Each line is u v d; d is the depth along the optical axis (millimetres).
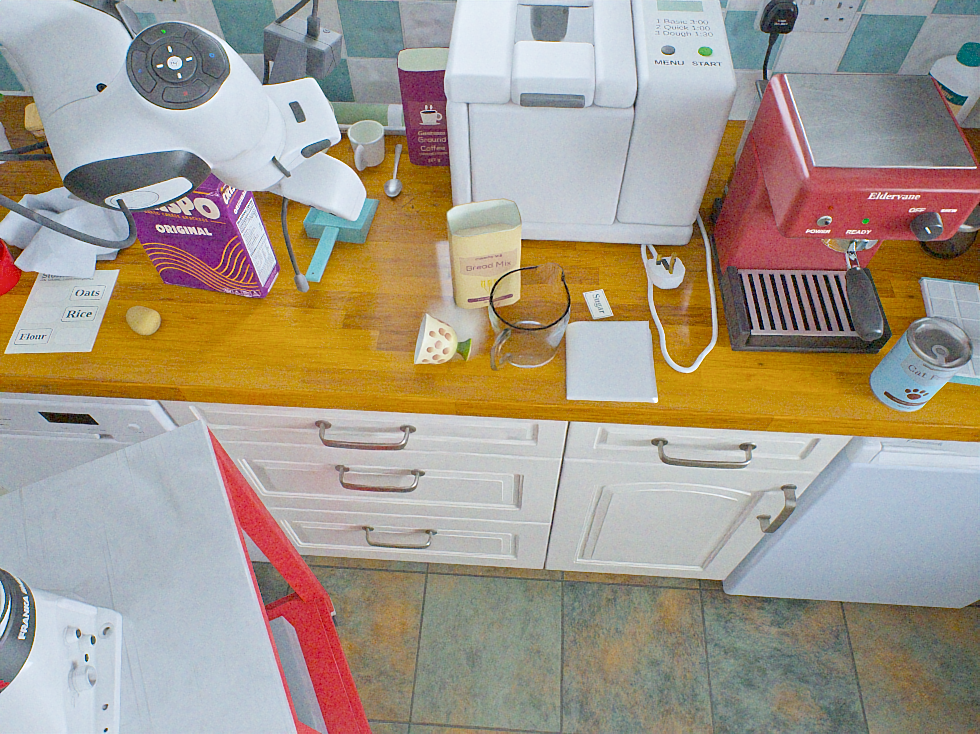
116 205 596
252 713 724
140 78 515
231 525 836
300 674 1300
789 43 1134
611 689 1577
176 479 869
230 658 754
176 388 955
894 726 1532
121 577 803
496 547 1468
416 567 1732
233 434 1106
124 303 1033
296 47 707
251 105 569
